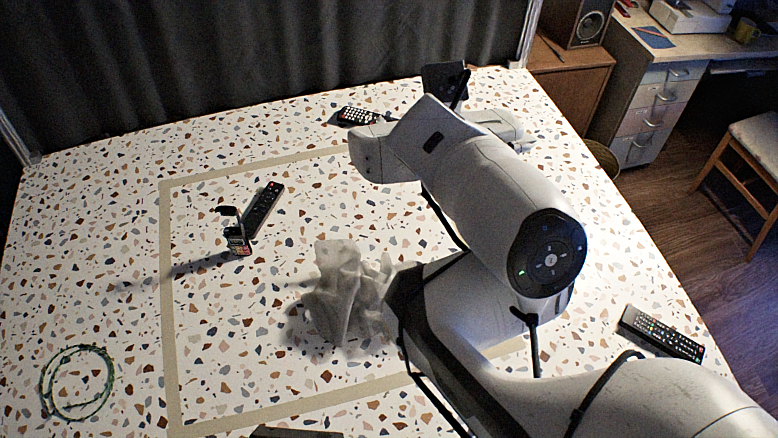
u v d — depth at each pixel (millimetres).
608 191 1166
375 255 1033
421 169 441
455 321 398
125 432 779
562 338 926
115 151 1203
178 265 1000
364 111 1282
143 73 1136
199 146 1217
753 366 1620
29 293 935
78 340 880
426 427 818
